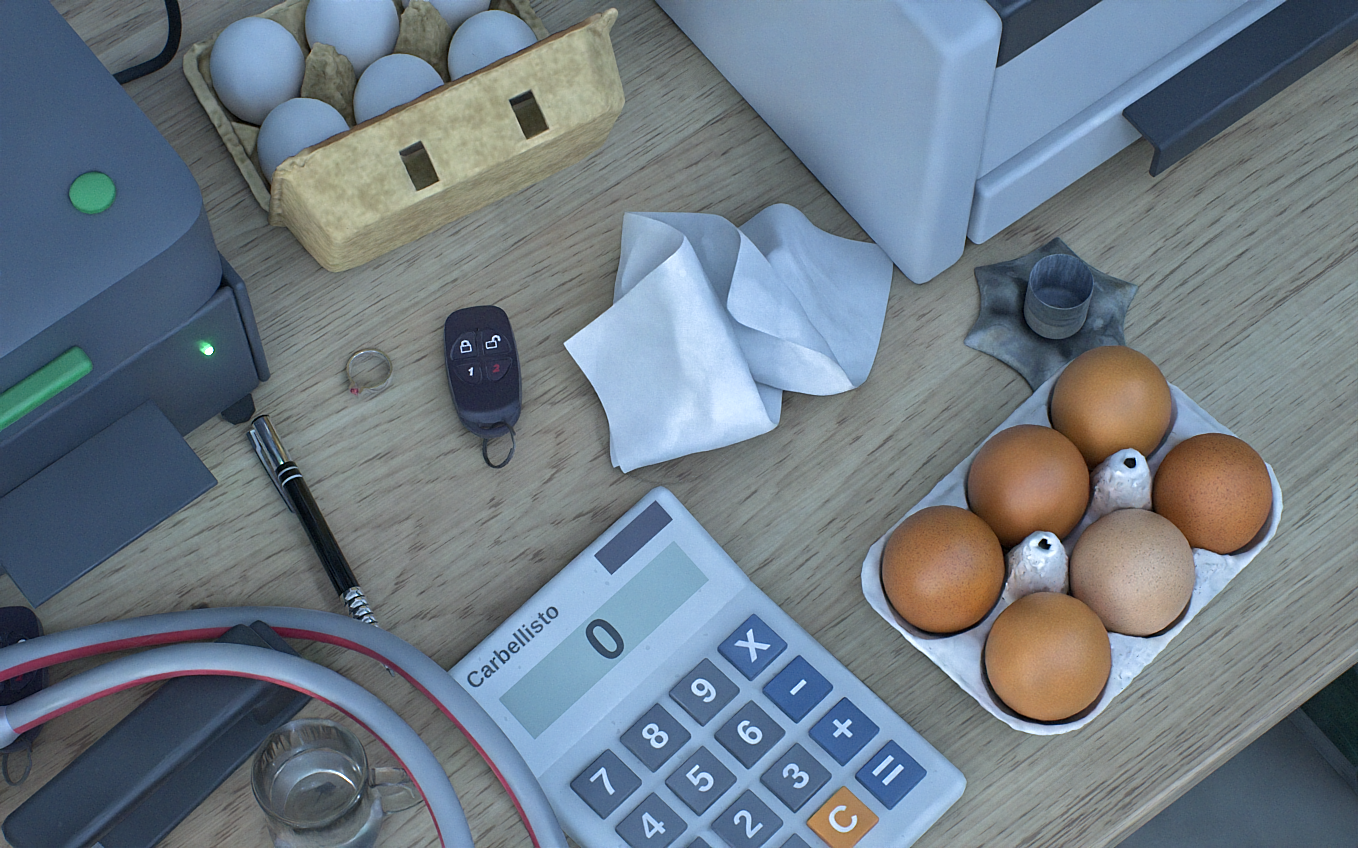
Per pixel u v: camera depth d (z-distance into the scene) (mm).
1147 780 1129
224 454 1201
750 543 1180
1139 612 1094
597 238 1251
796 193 1262
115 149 1083
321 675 1092
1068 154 1214
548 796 1112
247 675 1095
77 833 1066
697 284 1164
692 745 1121
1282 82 1239
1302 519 1184
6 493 1134
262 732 1134
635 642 1136
